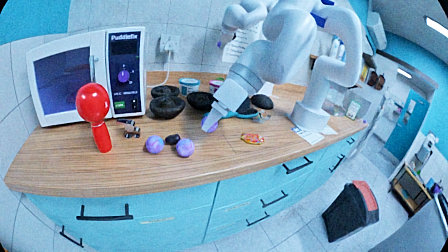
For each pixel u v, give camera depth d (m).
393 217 0.818
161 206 0.319
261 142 0.365
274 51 0.210
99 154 0.229
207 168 0.268
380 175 1.642
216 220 0.514
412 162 0.994
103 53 0.231
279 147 0.368
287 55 0.205
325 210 1.028
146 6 0.449
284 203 0.849
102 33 0.204
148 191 0.223
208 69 0.757
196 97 0.500
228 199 0.432
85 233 0.270
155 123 0.363
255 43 0.256
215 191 0.387
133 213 0.295
